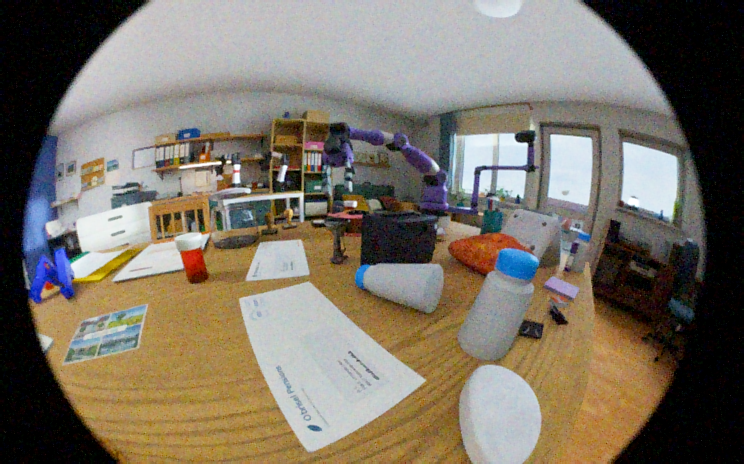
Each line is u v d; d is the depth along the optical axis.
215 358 0.128
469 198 2.931
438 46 1.083
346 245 0.477
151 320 0.141
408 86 2.084
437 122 3.078
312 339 0.175
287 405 0.101
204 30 0.494
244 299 0.228
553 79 0.896
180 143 1.567
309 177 2.945
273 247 0.436
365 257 0.346
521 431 0.050
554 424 0.054
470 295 0.263
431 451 0.068
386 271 0.234
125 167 1.287
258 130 2.295
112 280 0.172
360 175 3.420
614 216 1.050
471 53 1.061
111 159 1.059
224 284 0.258
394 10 0.666
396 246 0.291
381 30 0.950
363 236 0.339
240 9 0.428
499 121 2.039
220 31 0.597
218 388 0.099
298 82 1.954
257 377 0.121
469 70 1.383
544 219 0.358
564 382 0.088
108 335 0.083
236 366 0.126
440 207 0.703
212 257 0.355
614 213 1.045
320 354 0.157
